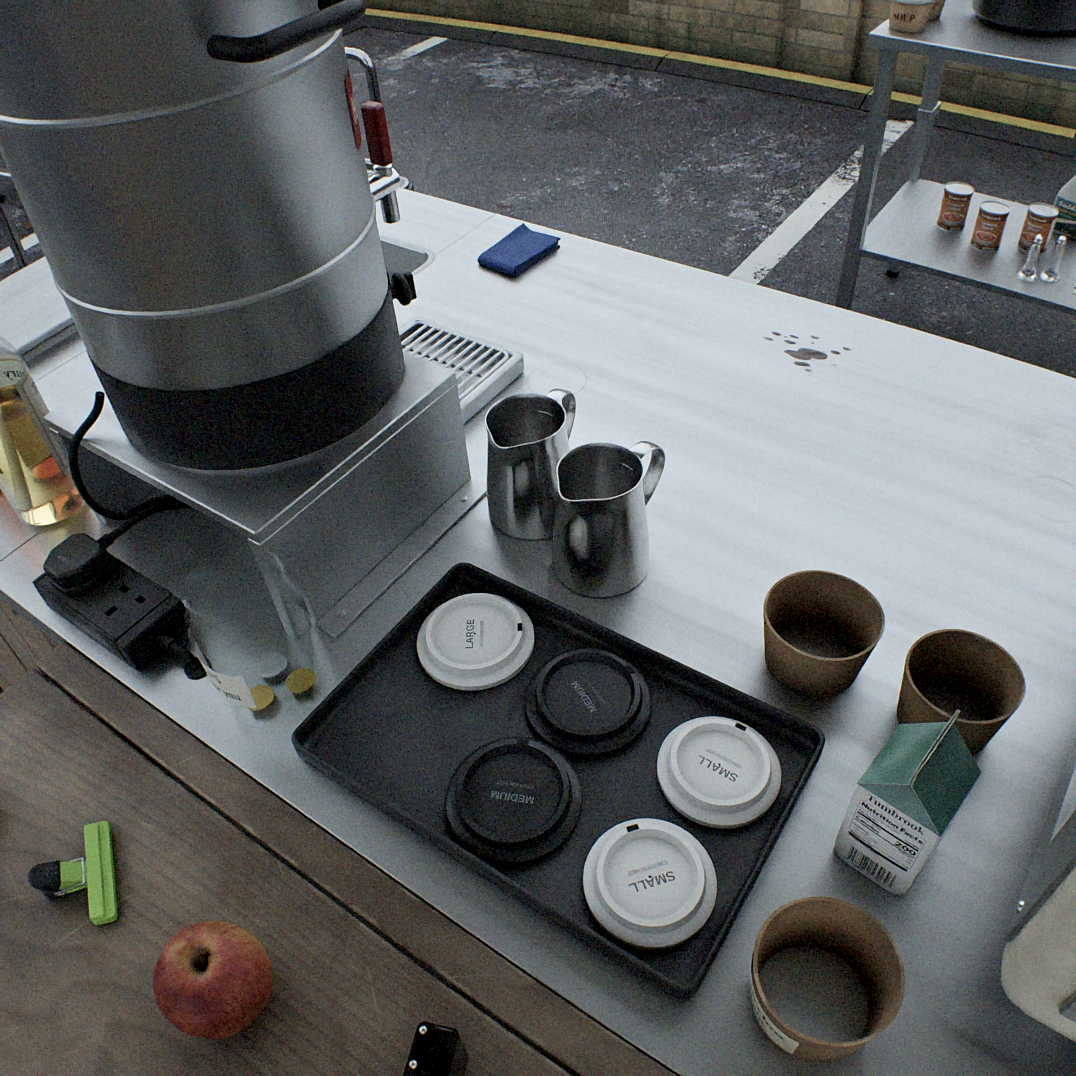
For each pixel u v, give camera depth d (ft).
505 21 15.747
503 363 3.246
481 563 2.670
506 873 1.994
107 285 1.988
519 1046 1.757
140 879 2.043
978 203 8.185
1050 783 2.070
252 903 1.992
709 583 2.563
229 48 1.614
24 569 2.767
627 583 2.530
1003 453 2.872
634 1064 1.720
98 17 1.572
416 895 1.995
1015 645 2.351
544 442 2.496
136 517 2.658
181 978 1.674
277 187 1.929
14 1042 1.800
